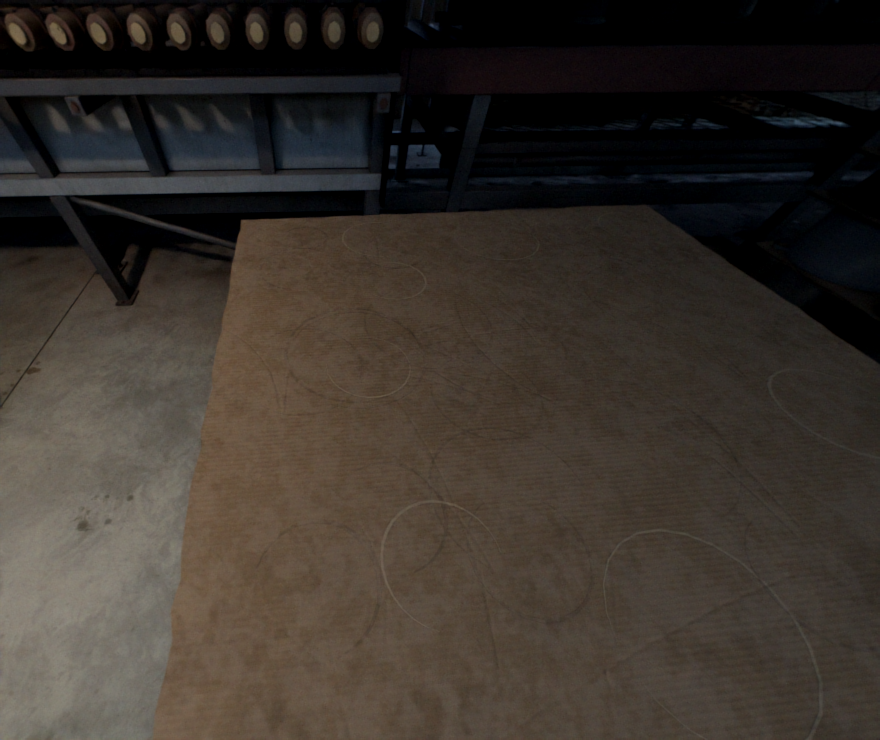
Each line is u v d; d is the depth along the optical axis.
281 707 0.289
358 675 0.300
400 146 2.659
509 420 0.452
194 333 1.596
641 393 0.480
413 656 0.308
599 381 0.494
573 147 1.607
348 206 1.682
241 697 0.292
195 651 0.308
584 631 0.319
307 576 0.342
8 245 2.092
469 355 0.527
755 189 1.700
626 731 0.283
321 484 0.397
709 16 1.551
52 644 0.868
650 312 0.591
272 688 0.295
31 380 1.416
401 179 2.854
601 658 0.308
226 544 0.358
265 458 0.417
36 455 1.200
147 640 0.873
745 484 0.398
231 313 0.590
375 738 0.279
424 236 0.756
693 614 0.327
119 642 0.870
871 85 1.363
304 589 0.335
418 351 0.532
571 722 0.286
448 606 0.329
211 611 0.325
